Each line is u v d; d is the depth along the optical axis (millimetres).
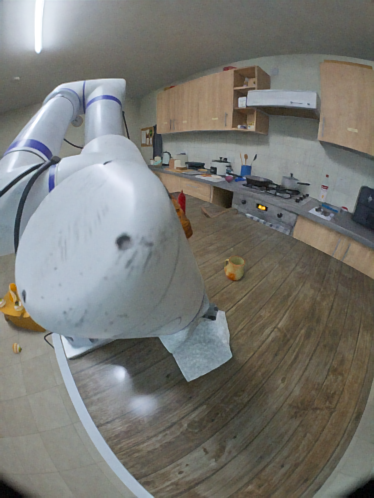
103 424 209
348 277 641
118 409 254
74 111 374
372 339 319
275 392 287
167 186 2300
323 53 628
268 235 1020
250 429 210
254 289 634
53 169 132
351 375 247
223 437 201
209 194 1749
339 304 509
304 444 127
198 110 1765
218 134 2023
